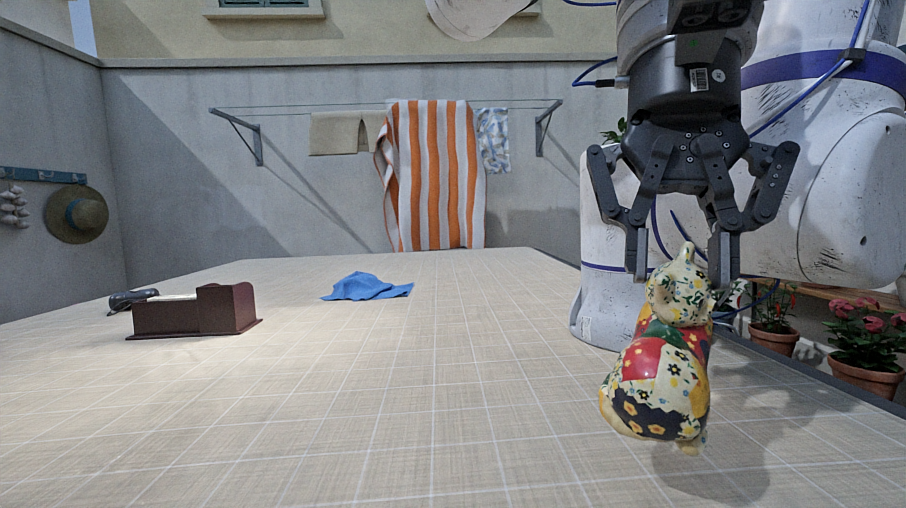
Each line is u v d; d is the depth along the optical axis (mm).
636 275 252
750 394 373
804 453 288
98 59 2179
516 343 538
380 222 2379
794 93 339
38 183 1847
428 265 1278
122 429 358
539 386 409
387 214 1955
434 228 1934
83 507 265
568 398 381
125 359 532
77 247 2019
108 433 352
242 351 545
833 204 291
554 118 2388
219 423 359
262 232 2340
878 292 1296
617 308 496
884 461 278
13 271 1729
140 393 428
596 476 271
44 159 1880
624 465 281
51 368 514
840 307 1103
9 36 1764
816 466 274
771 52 360
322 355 520
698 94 242
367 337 587
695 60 244
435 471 283
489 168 2115
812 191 303
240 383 442
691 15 208
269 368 482
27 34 1822
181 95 2243
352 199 2356
